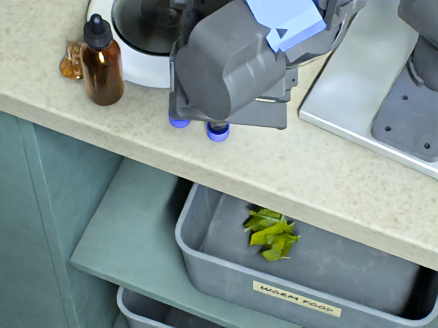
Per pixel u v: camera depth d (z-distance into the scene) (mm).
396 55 1170
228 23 780
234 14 786
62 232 1478
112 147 1158
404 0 1044
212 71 783
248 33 777
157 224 1571
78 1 1218
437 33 1033
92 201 1555
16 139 1296
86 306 1703
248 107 936
